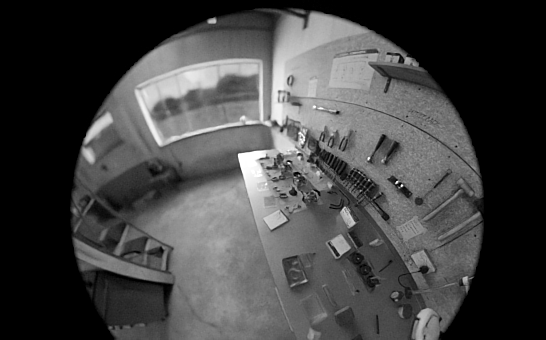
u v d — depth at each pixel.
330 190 0.936
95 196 0.304
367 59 0.231
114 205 1.602
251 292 1.125
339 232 0.676
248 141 2.306
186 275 1.147
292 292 0.464
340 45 0.269
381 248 0.598
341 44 0.258
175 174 2.147
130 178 1.533
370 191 0.657
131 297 0.436
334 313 0.390
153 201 1.868
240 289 1.136
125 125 0.794
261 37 0.655
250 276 1.242
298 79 0.821
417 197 0.364
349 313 0.365
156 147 1.483
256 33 0.576
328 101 0.676
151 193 1.824
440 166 0.213
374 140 0.505
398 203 0.481
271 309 1.019
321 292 0.461
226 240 1.517
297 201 0.830
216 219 1.729
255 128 2.114
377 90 0.323
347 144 0.710
